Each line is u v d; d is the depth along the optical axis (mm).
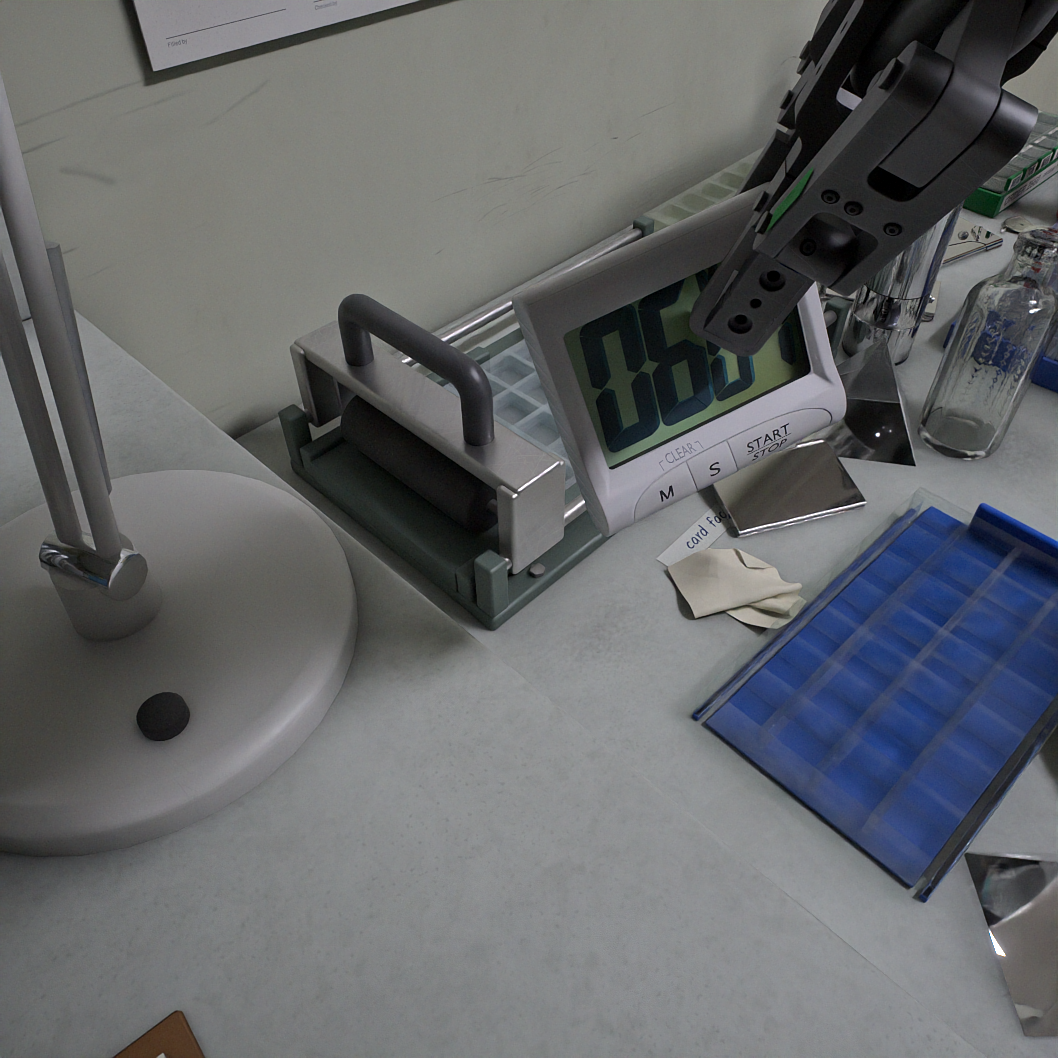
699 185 944
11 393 451
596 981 254
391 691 323
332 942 262
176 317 577
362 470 588
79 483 280
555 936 262
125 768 282
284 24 522
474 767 301
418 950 260
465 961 258
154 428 430
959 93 147
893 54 176
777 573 552
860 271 190
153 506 365
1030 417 664
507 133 706
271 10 513
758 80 924
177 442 423
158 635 315
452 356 472
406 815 290
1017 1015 381
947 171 158
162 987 254
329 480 587
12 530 357
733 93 903
